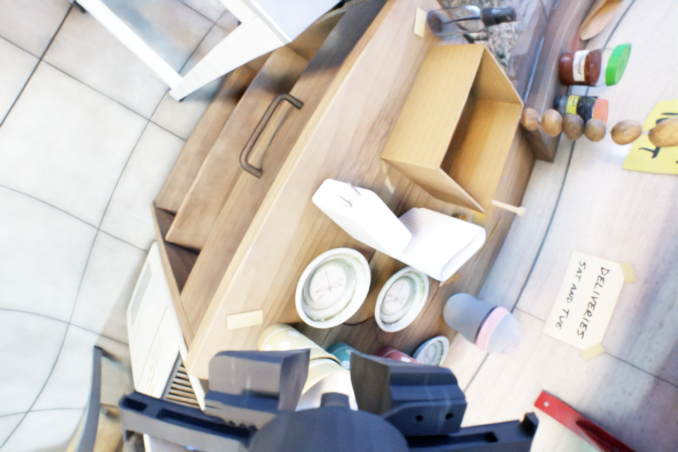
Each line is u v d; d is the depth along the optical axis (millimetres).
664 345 353
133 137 930
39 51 700
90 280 952
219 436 98
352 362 178
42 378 911
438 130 328
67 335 929
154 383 600
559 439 384
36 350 880
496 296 585
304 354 164
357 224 298
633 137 247
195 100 1010
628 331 379
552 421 401
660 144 234
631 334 375
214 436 98
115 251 988
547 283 515
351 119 349
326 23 548
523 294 544
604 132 270
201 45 957
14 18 671
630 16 555
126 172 948
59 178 814
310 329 399
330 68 399
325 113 332
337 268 382
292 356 138
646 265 392
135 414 98
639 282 390
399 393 111
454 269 338
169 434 98
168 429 98
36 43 695
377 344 478
